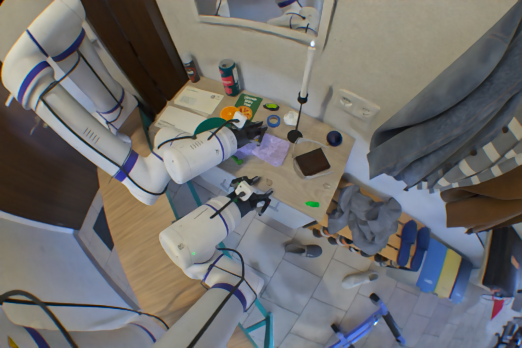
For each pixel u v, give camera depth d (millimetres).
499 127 160
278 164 664
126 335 286
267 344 748
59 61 238
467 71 160
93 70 365
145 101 1589
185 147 434
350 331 1117
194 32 568
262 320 1124
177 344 187
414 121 324
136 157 449
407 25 246
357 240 882
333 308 1231
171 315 625
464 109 204
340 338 1029
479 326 869
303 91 458
